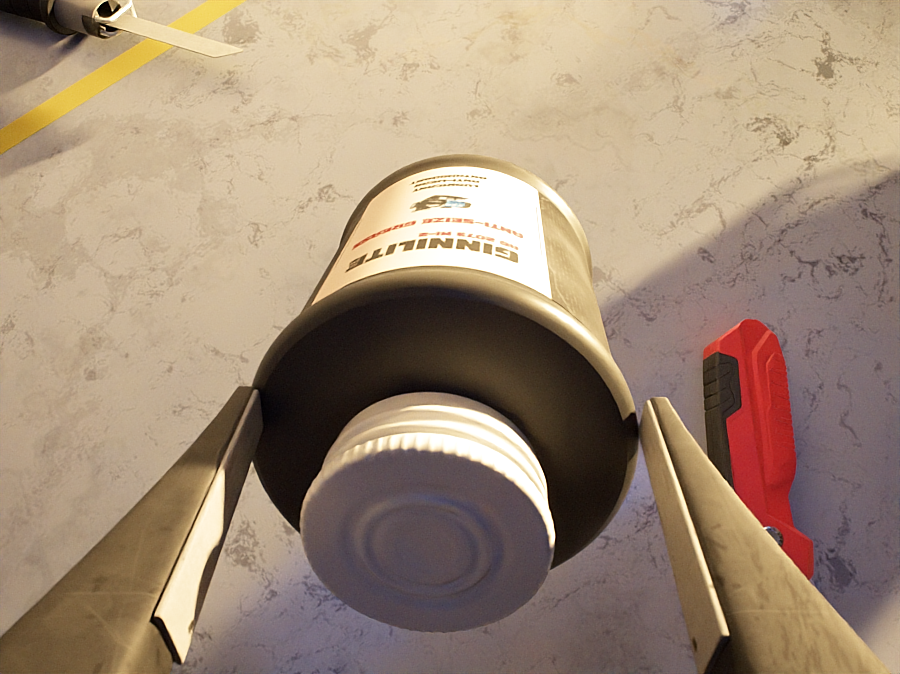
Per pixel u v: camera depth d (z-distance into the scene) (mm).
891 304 339
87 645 94
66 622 97
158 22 400
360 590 134
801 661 93
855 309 339
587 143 369
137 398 339
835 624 98
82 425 336
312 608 310
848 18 385
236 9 401
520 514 121
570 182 363
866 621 301
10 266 361
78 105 386
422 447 116
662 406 139
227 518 126
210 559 118
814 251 348
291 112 380
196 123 381
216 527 120
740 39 384
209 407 336
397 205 184
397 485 120
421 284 130
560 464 143
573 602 307
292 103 382
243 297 352
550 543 124
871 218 352
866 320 338
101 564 105
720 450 305
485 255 147
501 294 130
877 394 327
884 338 335
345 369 136
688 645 300
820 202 355
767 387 312
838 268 345
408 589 133
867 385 329
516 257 152
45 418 338
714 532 112
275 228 362
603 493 149
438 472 118
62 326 351
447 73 384
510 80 381
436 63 386
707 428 322
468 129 374
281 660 304
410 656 303
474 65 385
